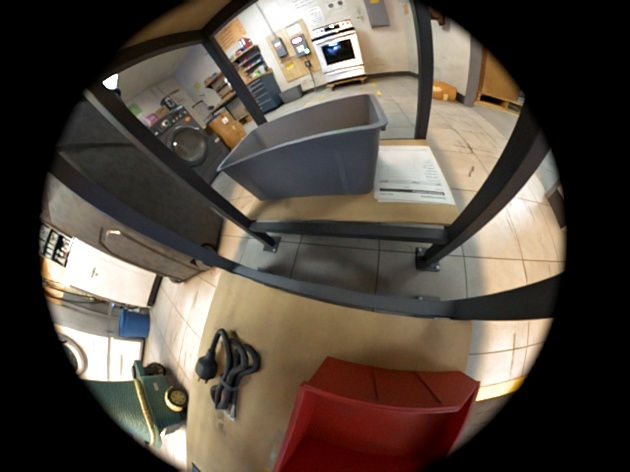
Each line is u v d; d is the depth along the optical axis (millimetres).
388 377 141
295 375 221
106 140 202
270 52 1681
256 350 275
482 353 160
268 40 1405
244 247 740
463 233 188
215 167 1540
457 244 225
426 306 202
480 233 310
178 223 581
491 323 184
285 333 275
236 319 335
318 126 414
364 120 349
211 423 183
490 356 137
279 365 242
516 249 203
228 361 251
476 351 176
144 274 892
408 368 156
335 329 244
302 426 118
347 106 328
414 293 355
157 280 1014
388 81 1449
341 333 236
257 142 503
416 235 270
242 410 199
